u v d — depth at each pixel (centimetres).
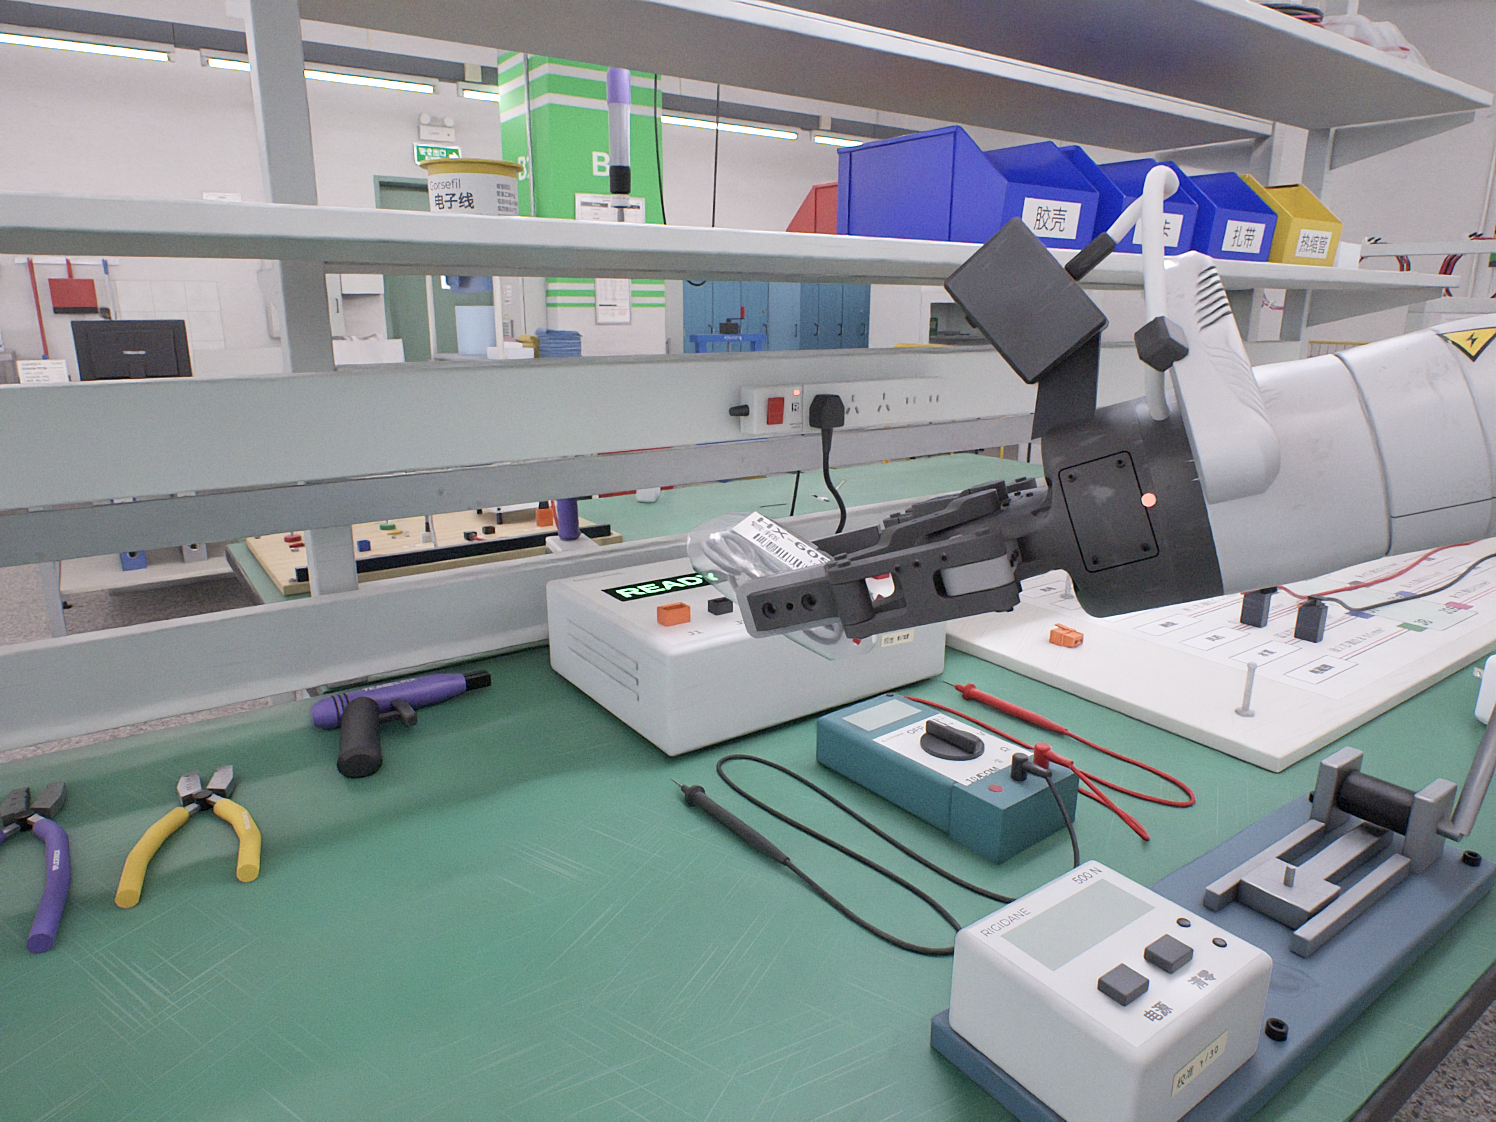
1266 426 25.0
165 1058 45.9
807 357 108.9
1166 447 30.1
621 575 93.8
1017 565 31.8
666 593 87.9
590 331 550.9
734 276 122.5
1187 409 26.1
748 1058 46.3
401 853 63.6
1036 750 66.6
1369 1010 49.3
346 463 82.0
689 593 88.0
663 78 796.6
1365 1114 43.2
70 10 442.0
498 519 161.4
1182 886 57.2
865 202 105.8
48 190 578.2
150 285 619.3
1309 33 111.9
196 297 635.9
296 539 149.5
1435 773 74.8
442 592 91.2
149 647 77.6
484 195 98.1
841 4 100.5
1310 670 92.2
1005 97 144.7
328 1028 48.0
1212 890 54.8
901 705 77.4
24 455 68.7
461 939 55.0
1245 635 102.1
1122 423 31.4
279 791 71.6
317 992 50.6
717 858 63.2
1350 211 604.8
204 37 474.7
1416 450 27.2
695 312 810.4
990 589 29.5
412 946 54.3
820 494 196.3
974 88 138.9
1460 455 26.8
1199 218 113.1
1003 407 130.4
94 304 599.4
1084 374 32.2
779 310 853.4
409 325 739.8
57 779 73.1
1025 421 135.3
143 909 57.4
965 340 782.4
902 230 101.8
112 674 76.4
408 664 90.8
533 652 100.8
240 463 77.2
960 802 64.3
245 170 636.8
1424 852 57.8
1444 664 93.8
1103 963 42.0
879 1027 48.3
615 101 143.5
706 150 834.7
